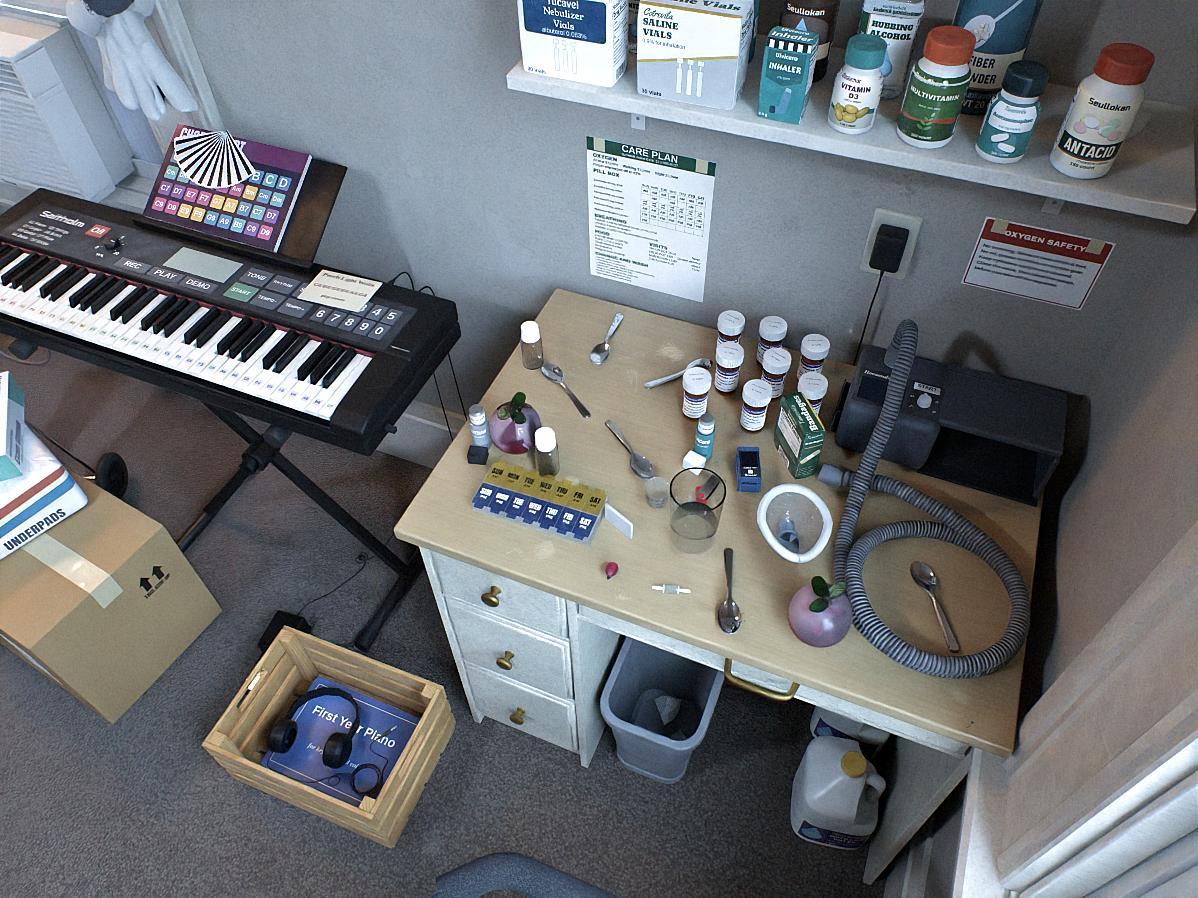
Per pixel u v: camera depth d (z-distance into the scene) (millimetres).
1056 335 1328
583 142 1410
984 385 1294
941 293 1354
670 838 1714
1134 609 831
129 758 1835
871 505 1286
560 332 1536
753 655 1137
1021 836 984
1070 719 944
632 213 1474
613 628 1300
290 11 1449
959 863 1048
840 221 1332
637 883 1663
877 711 1106
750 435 1377
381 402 1372
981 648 1138
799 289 1454
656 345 1511
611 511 1249
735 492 1306
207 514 2199
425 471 2312
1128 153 977
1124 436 1122
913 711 1085
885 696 1098
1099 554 1078
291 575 2114
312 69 1520
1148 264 1195
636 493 1308
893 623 1163
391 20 1385
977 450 1336
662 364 1481
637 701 1881
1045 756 996
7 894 1671
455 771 1805
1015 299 1312
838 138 1007
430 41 1385
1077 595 1113
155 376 1475
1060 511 1315
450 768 1810
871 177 1260
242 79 1601
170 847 1720
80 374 2568
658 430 1387
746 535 1257
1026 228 1225
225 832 1736
